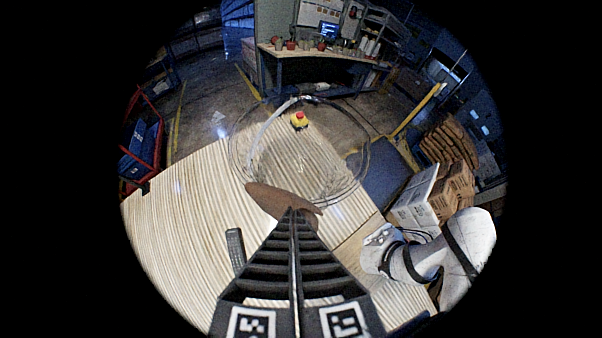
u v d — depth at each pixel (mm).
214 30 2553
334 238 402
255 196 171
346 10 969
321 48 1039
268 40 1059
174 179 358
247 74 1965
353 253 372
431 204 764
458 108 3862
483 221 86
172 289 170
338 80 2216
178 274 211
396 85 3649
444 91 5603
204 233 315
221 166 437
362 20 1175
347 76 2430
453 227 135
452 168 764
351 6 917
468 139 1106
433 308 258
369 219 440
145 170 655
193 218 324
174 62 2428
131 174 511
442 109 4751
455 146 1272
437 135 1421
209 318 169
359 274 338
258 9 645
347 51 1137
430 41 3061
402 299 302
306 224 99
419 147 1841
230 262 298
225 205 378
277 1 638
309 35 1027
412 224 956
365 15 1111
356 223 440
